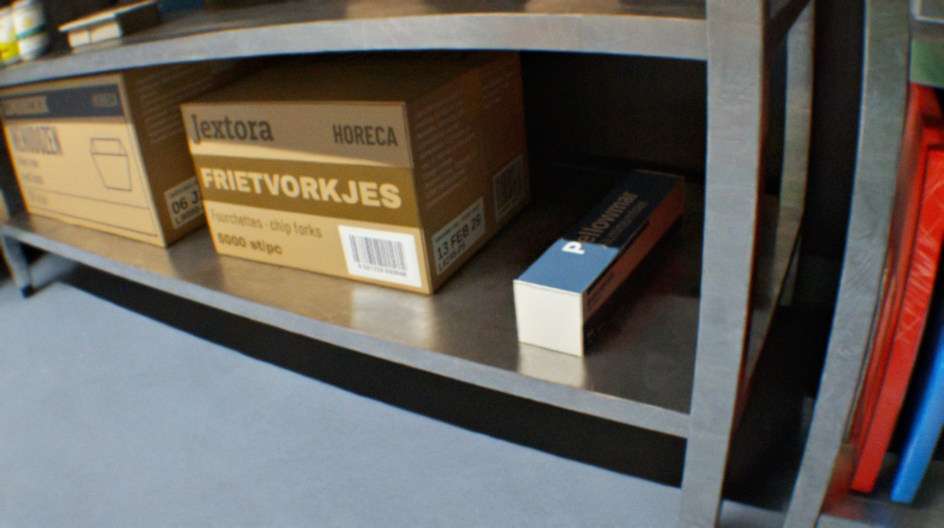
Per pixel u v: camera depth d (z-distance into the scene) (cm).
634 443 87.8
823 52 90.9
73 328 125.5
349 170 81.0
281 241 92.8
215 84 107.5
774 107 99.0
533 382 69.8
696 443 62.2
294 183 86.1
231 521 80.3
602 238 77.7
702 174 110.5
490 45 54.1
